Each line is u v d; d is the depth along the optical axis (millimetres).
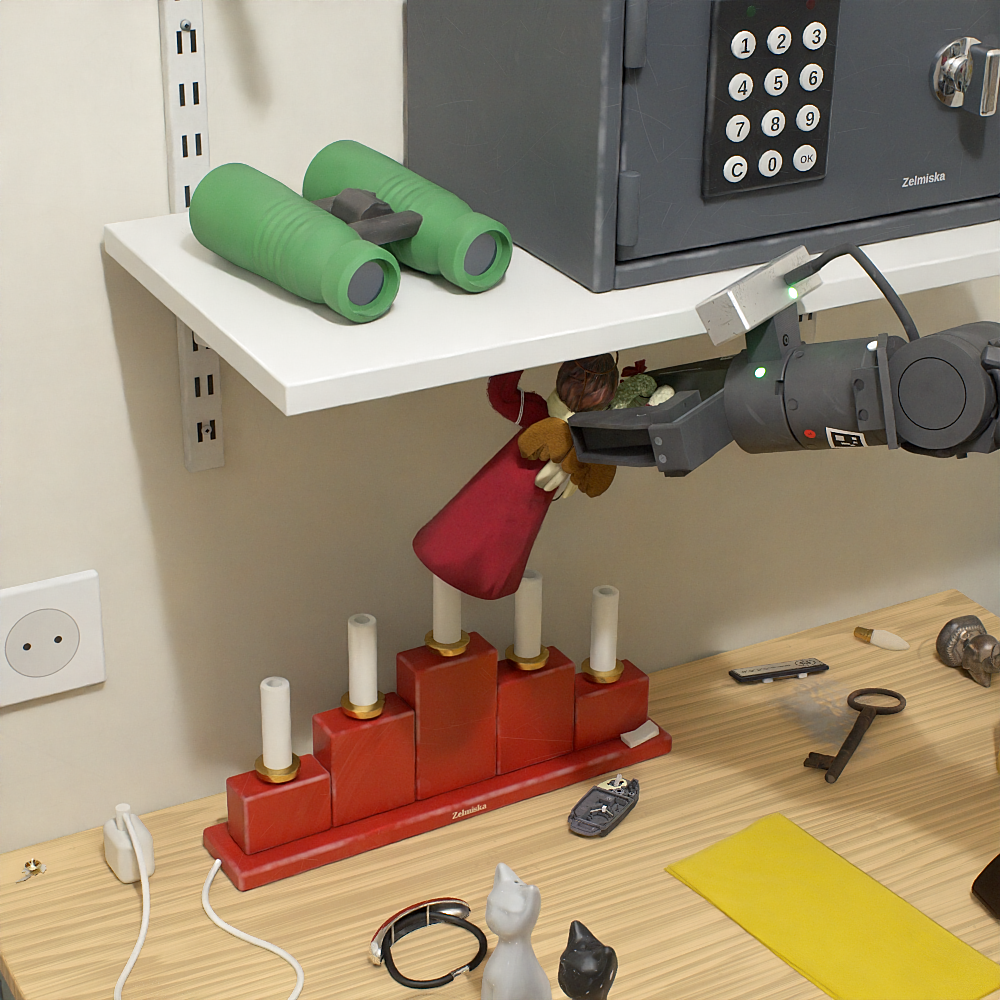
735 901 1397
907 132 1249
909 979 1330
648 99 1150
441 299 1176
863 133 1233
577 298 1180
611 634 1515
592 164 1157
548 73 1179
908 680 1662
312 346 1111
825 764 1543
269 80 1313
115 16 1249
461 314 1155
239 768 1515
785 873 1428
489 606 1567
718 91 1162
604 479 1219
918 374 1069
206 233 1200
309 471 1443
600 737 1540
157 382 1359
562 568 1586
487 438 1504
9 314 1292
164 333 1348
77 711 1429
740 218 1214
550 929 1374
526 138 1217
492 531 1234
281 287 1189
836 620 1753
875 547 1741
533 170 1217
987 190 1298
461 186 1303
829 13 1178
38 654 1385
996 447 1080
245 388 1392
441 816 1467
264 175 1201
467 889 1411
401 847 1453
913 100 1241
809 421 1121
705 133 1173
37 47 1234
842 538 1718
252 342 1115
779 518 1675
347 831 1441
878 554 1746
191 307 1168
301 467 1438
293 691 1511
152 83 1277
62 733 1430
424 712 1443
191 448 1377
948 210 1287
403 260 1208
